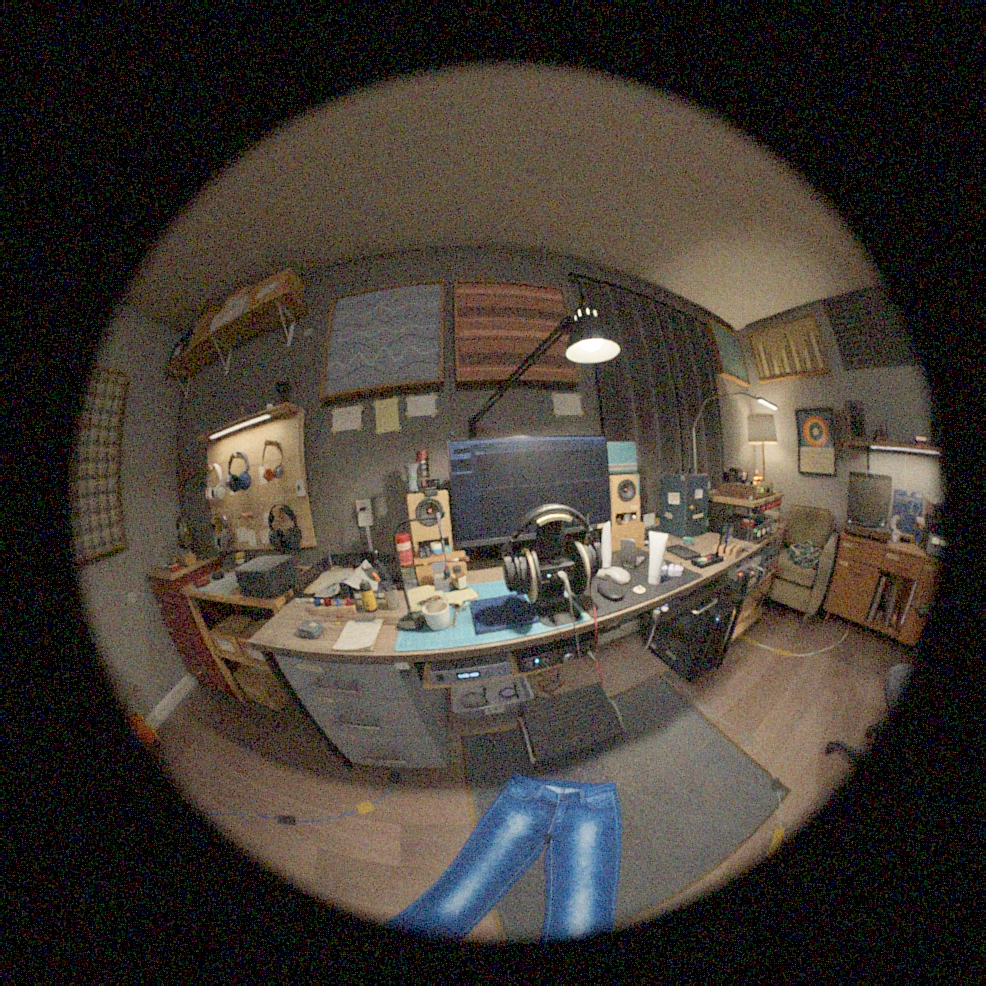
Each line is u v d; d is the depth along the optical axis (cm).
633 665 109.8
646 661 110.0
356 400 93.8
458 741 74.1
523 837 28.7
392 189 40.9
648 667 104.9
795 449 111.9
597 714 76.9
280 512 82.5
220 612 69.2
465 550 111.8
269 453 83.3
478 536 84.3
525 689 102.3
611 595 61.0
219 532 77.6
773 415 119.5
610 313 105.2
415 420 100.8
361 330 83.7
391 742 52.0
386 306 84.4
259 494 83.9
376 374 89.2
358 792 38.1
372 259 81.9
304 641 43.1
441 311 89.9
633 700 85.7
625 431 113.6
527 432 111.4
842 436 61.8
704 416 131.2
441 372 94.0
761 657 74.2
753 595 90.1
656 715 72.5
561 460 88.3
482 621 56.0
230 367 70.0
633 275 110.8
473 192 52.9
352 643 45.6
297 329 79.7
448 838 27.2
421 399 100.1
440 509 81.3
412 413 100.1
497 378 99.1
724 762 33.1
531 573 52.2
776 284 55.9
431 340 92.0
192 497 70.9
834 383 56.9
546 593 62.8
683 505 98.2
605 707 79.2
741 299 93.0
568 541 61.0
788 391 105.8
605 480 92.5
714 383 131.0
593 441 90.4
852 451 54.1
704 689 75.5
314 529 95.7
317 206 32.4
